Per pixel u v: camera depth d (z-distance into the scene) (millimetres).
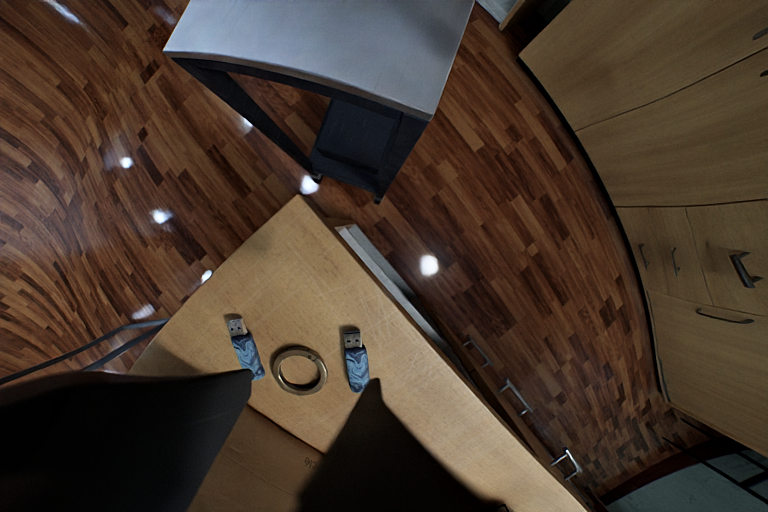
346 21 180
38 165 949
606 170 907
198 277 1088
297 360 173
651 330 1195
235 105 330
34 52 865
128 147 974
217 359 172
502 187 1060
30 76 880
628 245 1096
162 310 1110
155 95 940
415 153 1030
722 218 520
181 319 167
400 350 174
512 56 964
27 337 1127
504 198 1067
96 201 1006
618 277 1146
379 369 176
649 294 1041
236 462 127
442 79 190
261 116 402
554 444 1328
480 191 1060
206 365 173
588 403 1281
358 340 164
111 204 1015
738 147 435
